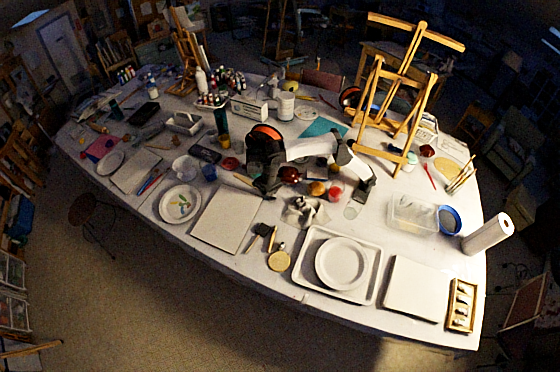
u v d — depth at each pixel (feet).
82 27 8.609
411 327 2.061
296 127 4.287
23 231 4.622
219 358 3.585
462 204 3.158
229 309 4.281
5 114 4.819
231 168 3.562
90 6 9.664
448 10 12.335
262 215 3.101
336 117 4.536
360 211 3.130
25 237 4.675
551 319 1.790
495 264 4.420
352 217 3.071
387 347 3.608
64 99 9.640
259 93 5.126
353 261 2.592
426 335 1.958
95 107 5.143
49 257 4.497
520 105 7.180
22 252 4.302
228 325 4.058
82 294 4.038
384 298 2.280
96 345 3.284
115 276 4.508
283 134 4.152
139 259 4.866
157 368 3.263
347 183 3.445
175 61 11.074
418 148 4.019
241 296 4.474
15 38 4.717
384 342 3.691
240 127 4.291
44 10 5.030
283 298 2.484
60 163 7.120
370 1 19.183
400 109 5.046
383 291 2.398
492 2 5.409
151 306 4.166
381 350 3.584
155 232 5.365
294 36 10.609
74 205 4.092
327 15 23.461
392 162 3.747
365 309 2.277
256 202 3.190
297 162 3.623
